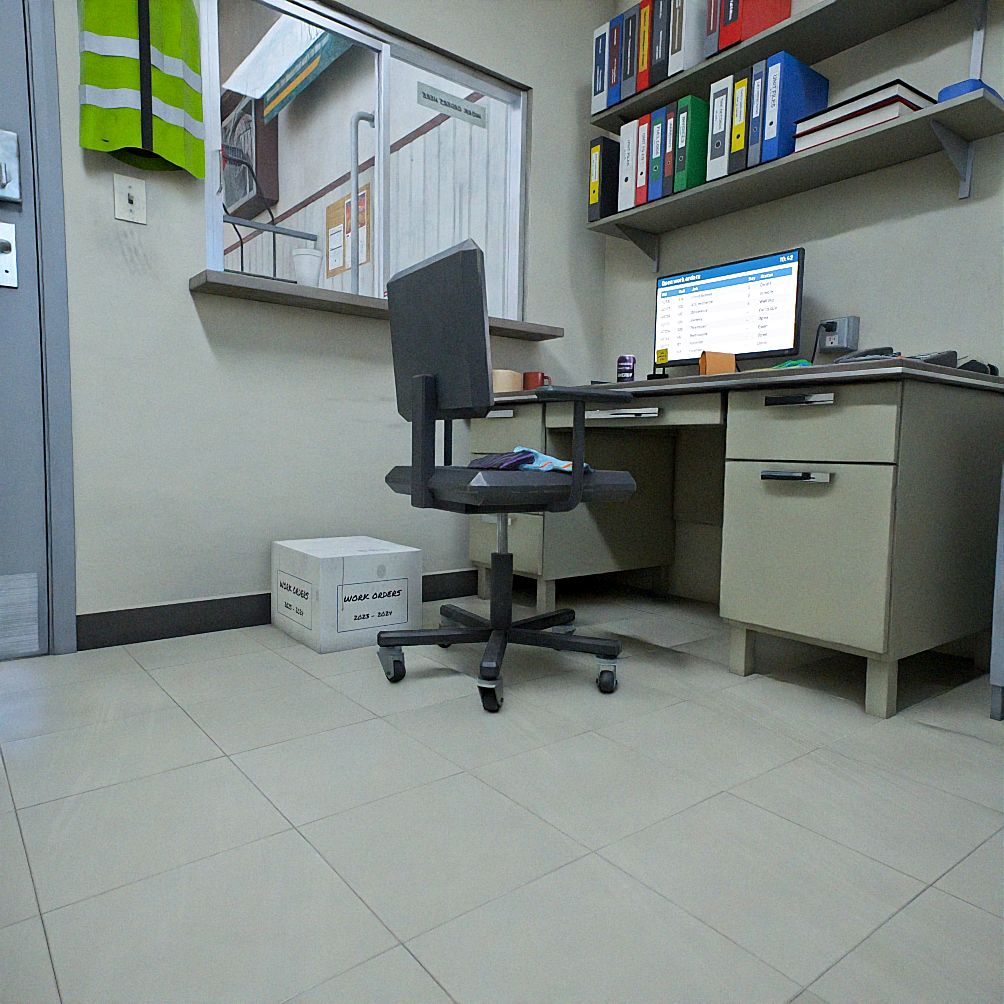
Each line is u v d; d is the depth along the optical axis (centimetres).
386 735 139.9
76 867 96.7
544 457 167.4
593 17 292.5
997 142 195.8
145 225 197.4
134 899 90.0
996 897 94.4
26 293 182.4
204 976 77.3
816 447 160.4
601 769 126.9
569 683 172.7
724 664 191.1
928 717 156.8
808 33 215.4
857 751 137.7
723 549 179.8
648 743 138.6
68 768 125.1
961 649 204.9
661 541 272.4
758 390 171.2
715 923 87.0
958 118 185.2
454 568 267.8
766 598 171.0
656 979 77.7
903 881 96.8
